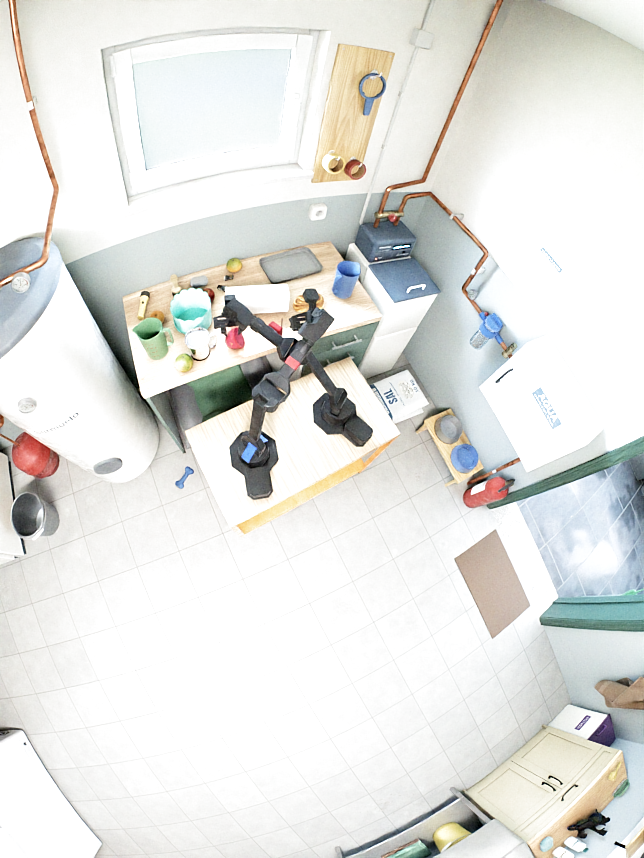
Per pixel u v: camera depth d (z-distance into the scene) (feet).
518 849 2.440
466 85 3.394
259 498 4.569
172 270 4.978
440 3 2.045
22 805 1.765
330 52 2.635
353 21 2.249
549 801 3.027
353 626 6.214
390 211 5.475
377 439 5.233
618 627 4.443
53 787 2.917
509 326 5.491
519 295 5.024
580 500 8.262
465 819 3.944
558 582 7.215
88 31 1.245
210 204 4.219
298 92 3.229
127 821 3.206
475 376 6.784
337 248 6.357
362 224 5.658
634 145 2.130
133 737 4.370
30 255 2.525
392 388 7.679
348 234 6.105
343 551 6.782
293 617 6.106
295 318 3.813
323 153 4.129
